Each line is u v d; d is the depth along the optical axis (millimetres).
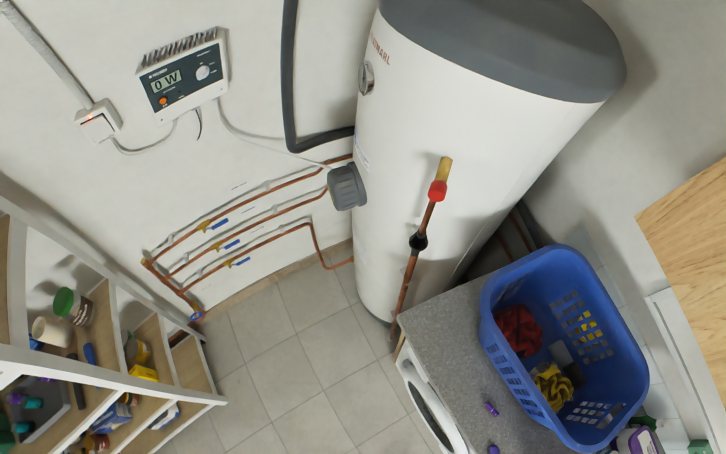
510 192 693
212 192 561
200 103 264
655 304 946
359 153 576
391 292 1142
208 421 982
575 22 378
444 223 726
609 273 1027
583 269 862
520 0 317
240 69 307
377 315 1454
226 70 256
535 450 930
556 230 1114
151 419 528
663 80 584
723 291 461
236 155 535
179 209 476
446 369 840
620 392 930
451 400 831
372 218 744
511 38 314
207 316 1015
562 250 822
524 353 934
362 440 1421
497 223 876
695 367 948
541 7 338
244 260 883
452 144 482
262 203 802
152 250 461
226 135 444
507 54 326
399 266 935
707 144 607
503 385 919
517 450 901
